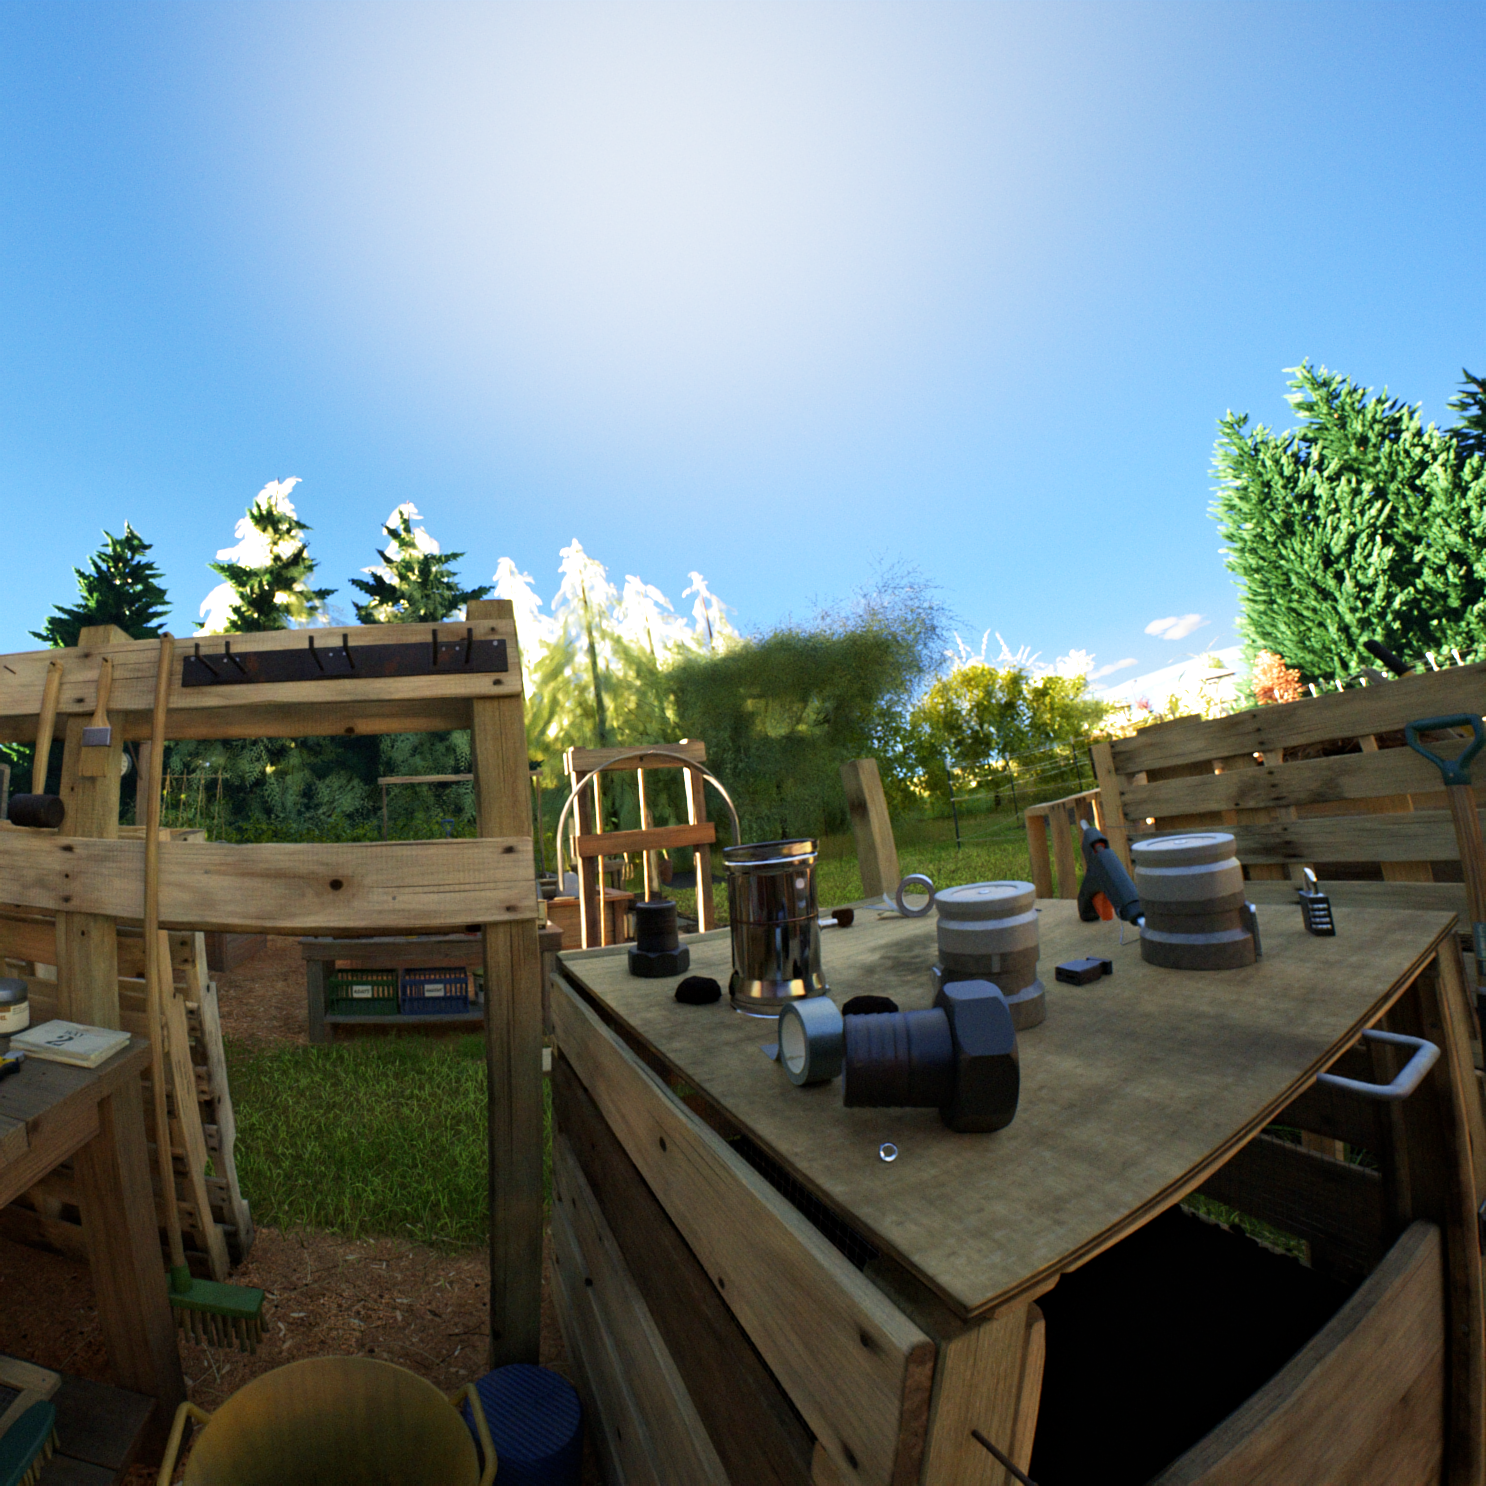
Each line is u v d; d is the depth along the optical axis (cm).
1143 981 27.4
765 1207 25.8
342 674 92.5
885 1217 18.1
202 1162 94.8
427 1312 81.2
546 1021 270.2
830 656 1000.1
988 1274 11.6
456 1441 38.2
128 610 1719.3
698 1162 36.7
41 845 86.1
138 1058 65.4
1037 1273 10.5
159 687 90.3
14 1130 38.4
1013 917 34.5
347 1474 40.6
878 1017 30.3
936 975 40.5
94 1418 37.2
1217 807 71.7
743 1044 49.1
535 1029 77.9
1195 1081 14.4
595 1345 51.7
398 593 1623.3
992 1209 15.0
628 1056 59.0
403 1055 251.5
